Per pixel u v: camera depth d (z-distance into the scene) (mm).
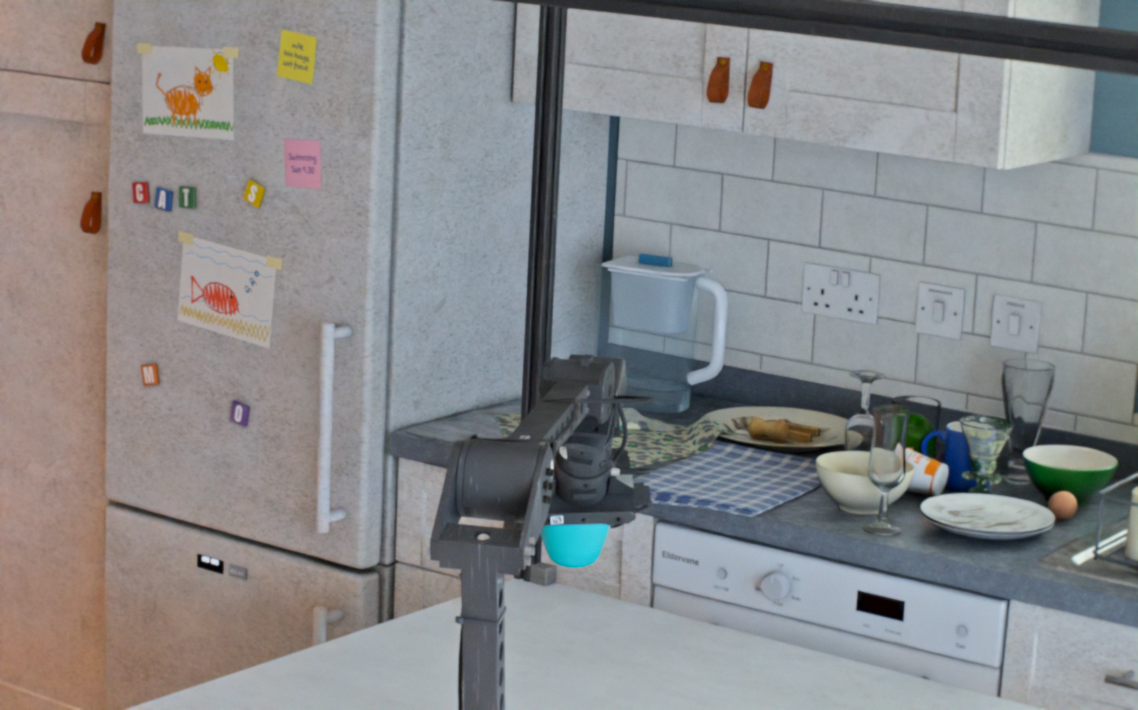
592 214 4628
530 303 3818
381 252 4160
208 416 4404
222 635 4463
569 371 2703
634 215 4642
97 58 4548
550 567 3885
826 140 4023
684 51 4159
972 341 4288
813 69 4027
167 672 4557
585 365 2707
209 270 4352
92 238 4632
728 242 4537
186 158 4347
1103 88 4091
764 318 4517
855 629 3800
